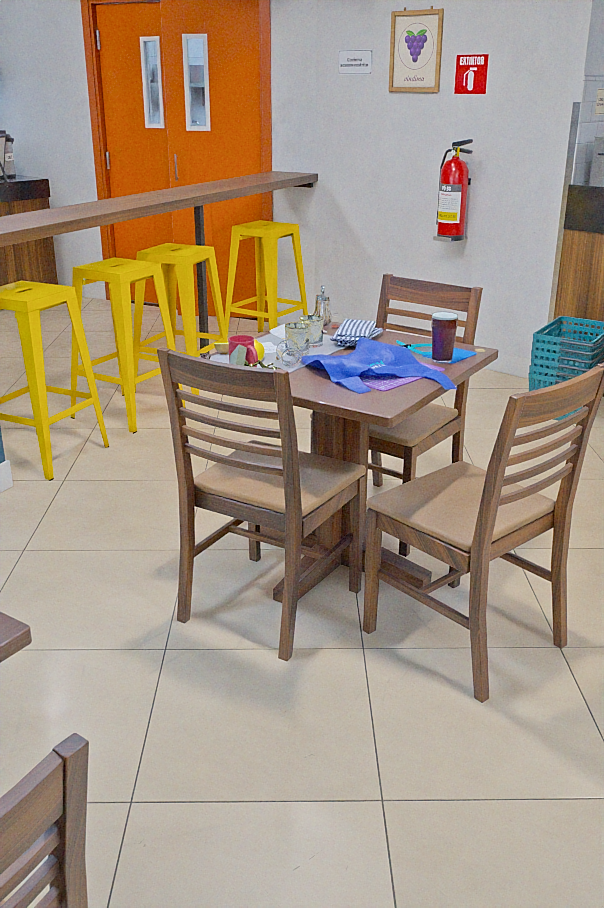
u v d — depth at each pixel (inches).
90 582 115.35
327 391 98.24
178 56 219.15
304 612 109.03
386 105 200.01
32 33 244.49
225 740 87.71
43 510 134.74
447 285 124.66
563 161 176.22
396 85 196.34
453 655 100.92
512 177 184.61
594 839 76.30
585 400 87.81
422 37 188.55
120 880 72.19
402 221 206.50
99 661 99.60
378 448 118.94
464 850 75.17
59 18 238.65
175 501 137.80
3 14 246.80
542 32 171.33
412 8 188.45
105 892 71.10
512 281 191.85
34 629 105.37
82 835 40.42
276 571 118.16
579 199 175.14
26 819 35.71
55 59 243.98
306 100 214.03
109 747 86.70
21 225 137.52
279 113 218.53
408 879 72.40
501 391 187.77
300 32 208.71
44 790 36.23
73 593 112.85
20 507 135.65
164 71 220.87
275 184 200.94
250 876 72.62
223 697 93.86
